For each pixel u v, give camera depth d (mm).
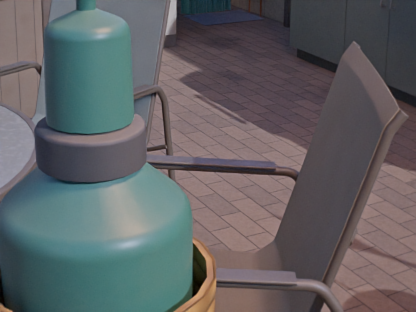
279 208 3297
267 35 6139
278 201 3360
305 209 1924
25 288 324
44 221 318
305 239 1853
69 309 318
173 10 5713
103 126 319
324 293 1535
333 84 1951
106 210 318
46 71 320
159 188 338
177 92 4772
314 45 5219
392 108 1487
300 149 3917
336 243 1549
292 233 1977
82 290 314
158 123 4263
